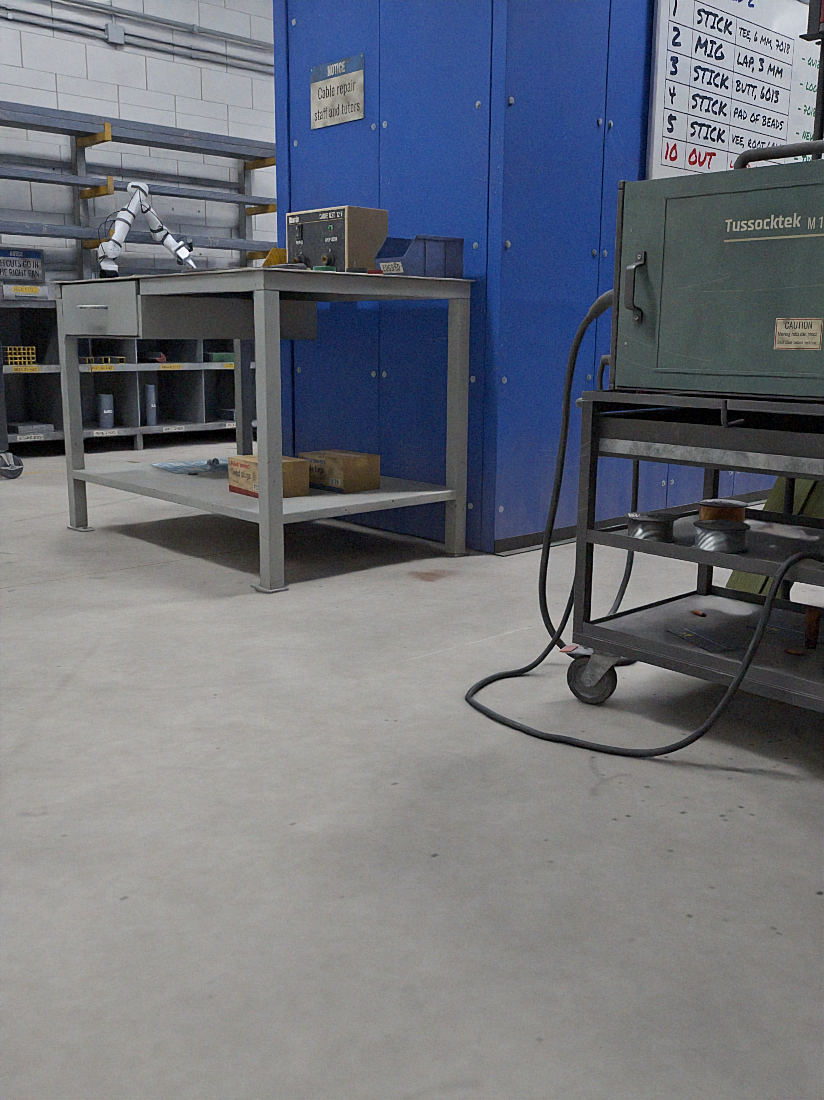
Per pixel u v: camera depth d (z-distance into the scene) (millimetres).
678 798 1625
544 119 3242
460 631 2526
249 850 1451
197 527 3833
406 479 3669
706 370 1780
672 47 3591
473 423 3390
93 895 1332
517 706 2021
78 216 6399
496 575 3114
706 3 3684
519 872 1398
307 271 2782
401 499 3166
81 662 2265
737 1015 1108
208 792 1632
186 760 1753
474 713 1981
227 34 6902
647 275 1843
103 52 6417
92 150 6467
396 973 1175
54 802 1593
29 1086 995
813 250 1616
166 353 6776
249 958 1201
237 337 3452
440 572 3146
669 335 1827
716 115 3834
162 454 6085
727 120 3887
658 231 1815
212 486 3359
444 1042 1062
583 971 1182
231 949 1218
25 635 2461
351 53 3580
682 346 1810
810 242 1618
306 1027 1083
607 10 3362
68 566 3183
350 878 1379
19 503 4328
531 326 3353
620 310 1895
